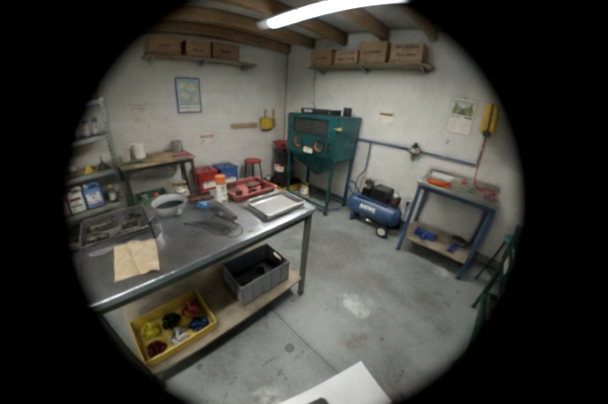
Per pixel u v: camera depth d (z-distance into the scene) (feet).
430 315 5.136
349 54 7.846
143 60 6.646
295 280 5.307
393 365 3.979
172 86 7.817
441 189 6.059
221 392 3.372
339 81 9.355
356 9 5.470
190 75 8.130
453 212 7.446
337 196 11.131
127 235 3.046
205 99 8.994
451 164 7.067
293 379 3.737
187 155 8.058
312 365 4.014
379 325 4.914
